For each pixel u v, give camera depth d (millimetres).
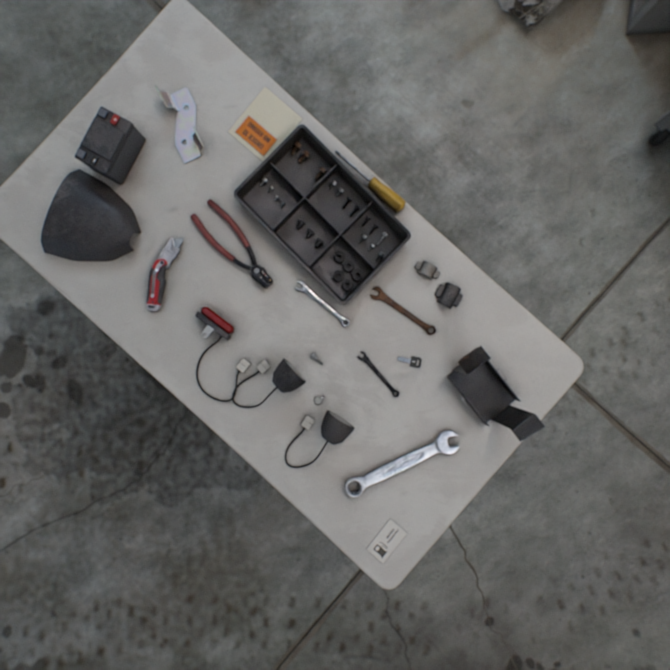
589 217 1841
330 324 1087
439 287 1084
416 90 1854
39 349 1824
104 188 1077
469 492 1077
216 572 1801
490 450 1080
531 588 1801
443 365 1085
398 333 1087
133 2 1862
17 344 1824
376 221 1092
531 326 1088
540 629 1797
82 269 1090
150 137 1099
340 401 1082
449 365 1085
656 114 1852
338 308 1088
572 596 1800
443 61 1857
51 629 1795
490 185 1844
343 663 1792
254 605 1797
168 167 1097
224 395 1082
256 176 1069
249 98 1102
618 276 1839
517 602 1799
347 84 1854
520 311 1089
